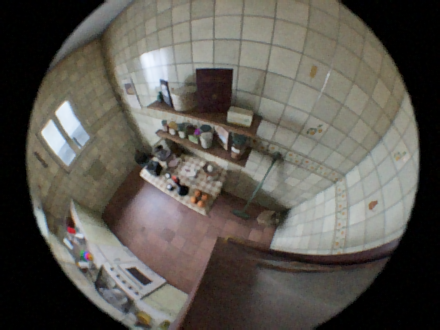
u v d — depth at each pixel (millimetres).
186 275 1062
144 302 287
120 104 1228
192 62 566
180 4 224
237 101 676
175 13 283
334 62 246
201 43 448
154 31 398
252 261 289
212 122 627
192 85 703
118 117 1409
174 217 1620
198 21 331
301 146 696
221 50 457
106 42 418
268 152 881
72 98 498
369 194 306
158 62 618
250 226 1583
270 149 850
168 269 1083
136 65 679
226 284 67
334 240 434
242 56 450
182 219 1613
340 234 412
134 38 439
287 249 939
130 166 2003
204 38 419
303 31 217
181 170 1294
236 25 318
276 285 80
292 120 602
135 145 1984
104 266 387
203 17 307
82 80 516
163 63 617
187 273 1086
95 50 409
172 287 820
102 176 1376
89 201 1097
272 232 1507
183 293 779
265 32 305
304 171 840
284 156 836
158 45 497
